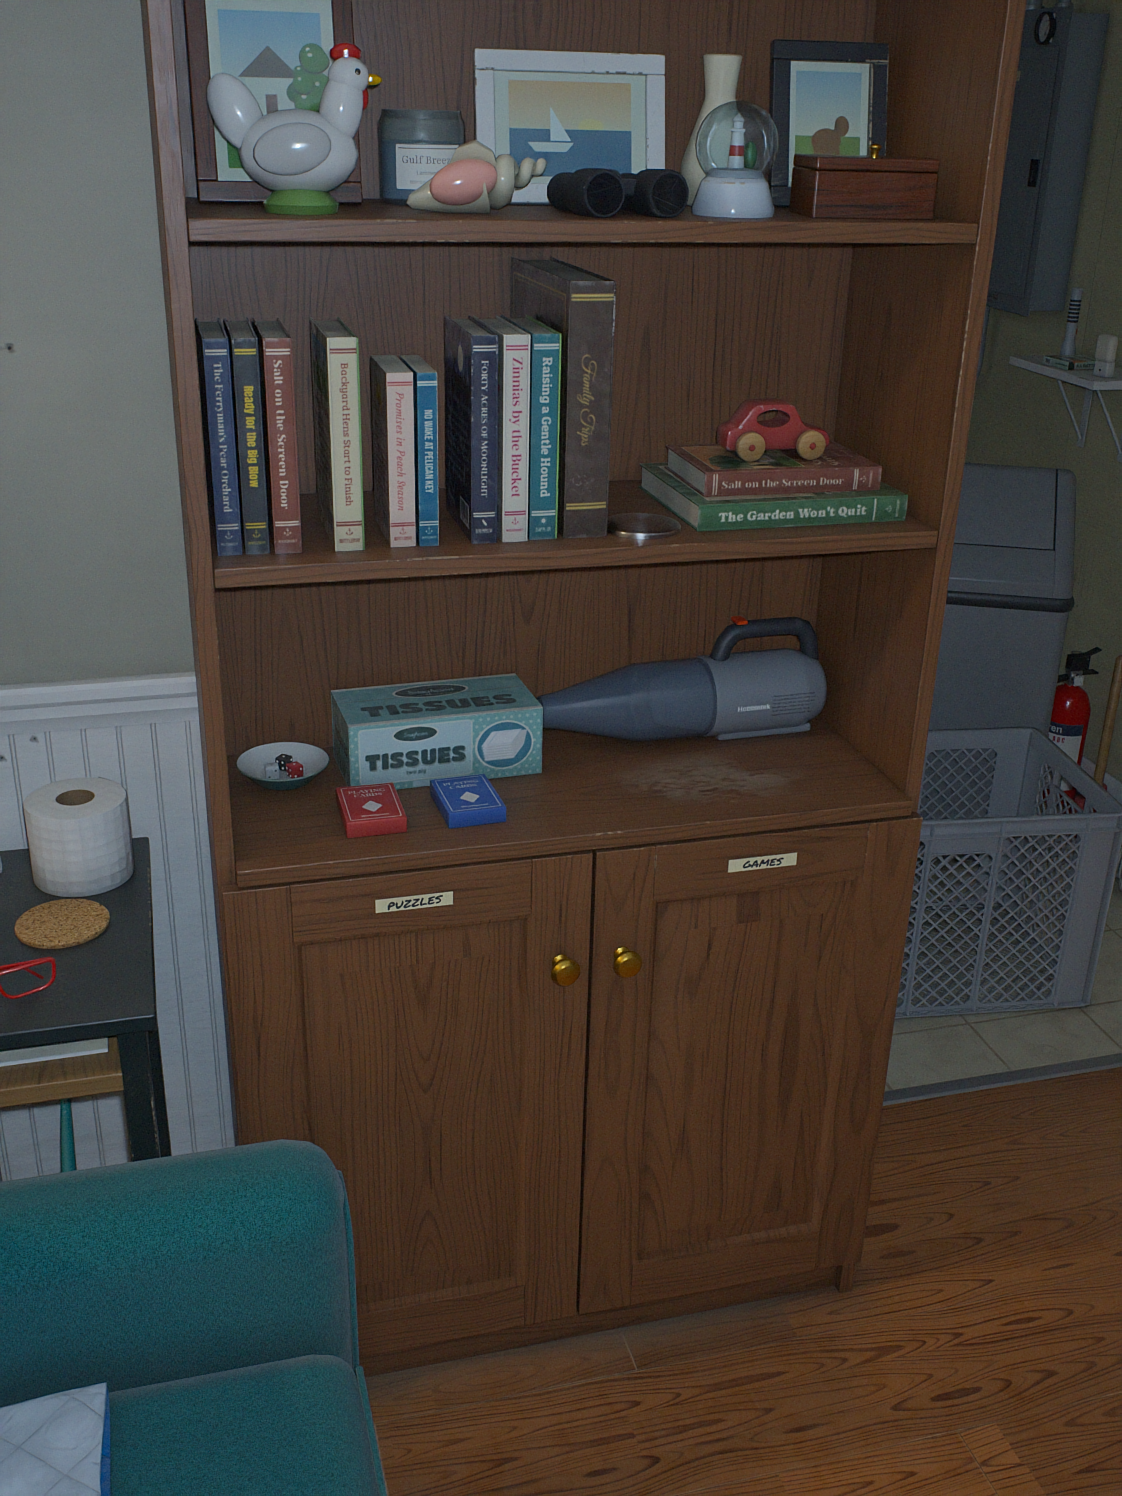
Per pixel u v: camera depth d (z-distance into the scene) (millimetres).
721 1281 1964
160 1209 1336
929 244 1586
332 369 1413
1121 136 3249
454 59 1556
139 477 1681
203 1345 1374
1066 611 2978
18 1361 1324
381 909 1595
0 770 1767
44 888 1684
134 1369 1363
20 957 1563
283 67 1435
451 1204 1788
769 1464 1803
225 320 1488
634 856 1656
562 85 1529
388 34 1529
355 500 1470
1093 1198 2260
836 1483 1780
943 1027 2671
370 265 1616
